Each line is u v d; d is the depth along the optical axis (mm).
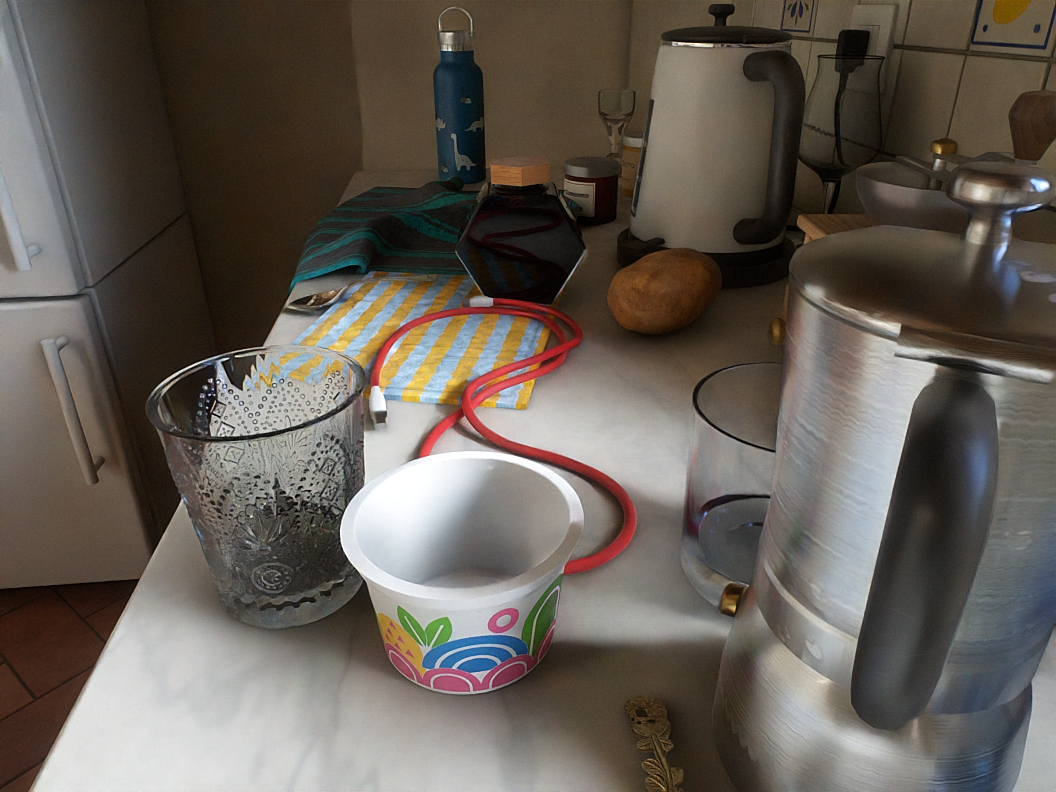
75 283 1315
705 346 589
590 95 1928
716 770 261
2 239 1261
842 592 200
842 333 174
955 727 205
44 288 1305
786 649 227
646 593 341
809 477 199
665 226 711
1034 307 157
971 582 135
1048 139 379
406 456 445
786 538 216
